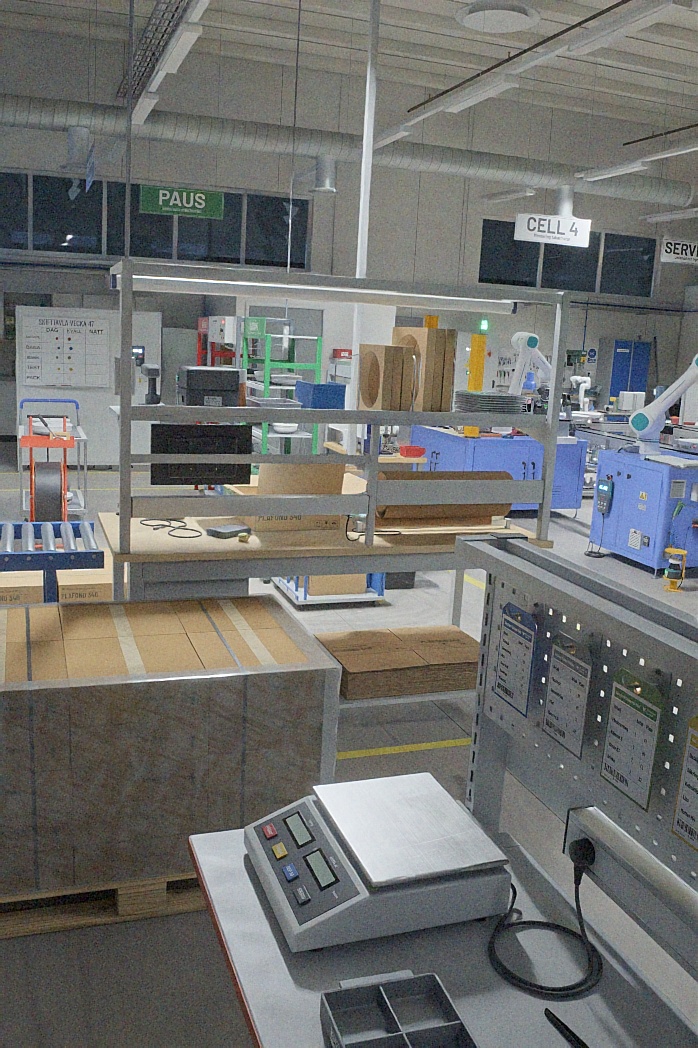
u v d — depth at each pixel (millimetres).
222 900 1368
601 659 1290
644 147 16016
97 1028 2250
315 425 7215
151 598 3635
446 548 3849
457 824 1426
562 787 1493
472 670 4135
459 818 1444
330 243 14518
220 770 2682
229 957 1244
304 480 3908
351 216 14537
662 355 17066
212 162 13651
